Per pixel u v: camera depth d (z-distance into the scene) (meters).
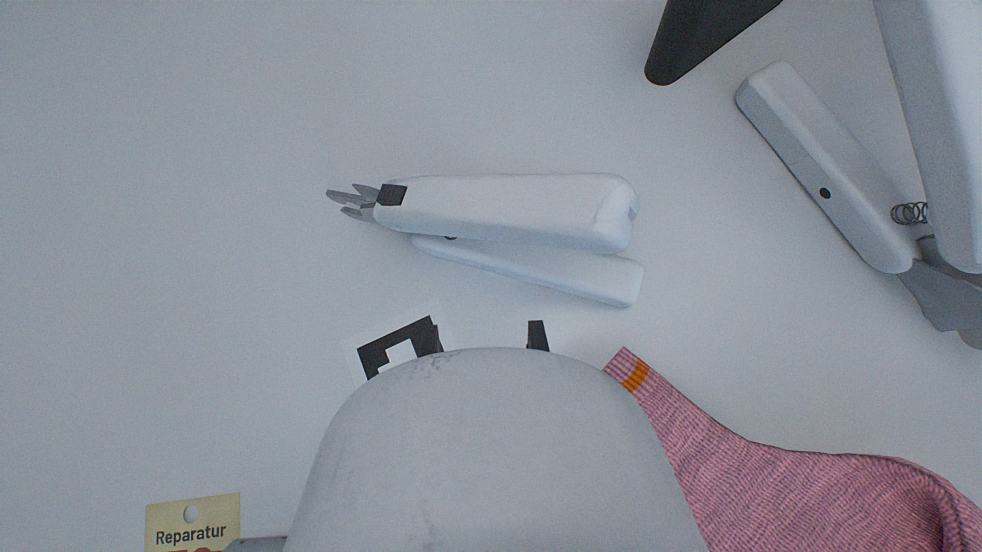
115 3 0.297
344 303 0.227
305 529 0.069
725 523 0.177
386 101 0.252
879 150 0.210
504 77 0.245
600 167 0.226
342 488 0.070
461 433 0.072
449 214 0.153
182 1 0.289
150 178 0.260
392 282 0.226
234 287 0.237
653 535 0.061
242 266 0.239
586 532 0.058
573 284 0.193
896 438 0.182
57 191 0.267
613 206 0.120
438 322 0.218
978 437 0.179
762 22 0.233
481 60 0.250
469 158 0.237
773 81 0.201
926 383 0.185
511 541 0.056
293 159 0.251
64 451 0.228
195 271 0.242
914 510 0.169
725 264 0.207
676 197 0.217
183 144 0.263
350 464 0.074
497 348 0.093
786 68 0.202
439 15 0.260
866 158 0.188
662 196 0.218
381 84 0.255
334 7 0.272
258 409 0.220
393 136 0.246
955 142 0.140
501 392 0.079
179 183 0.257
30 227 0.264
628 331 0.206
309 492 0.077
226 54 0.275
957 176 0.144
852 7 0.228
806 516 0.174
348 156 0.247
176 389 0.228
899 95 0.149
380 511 0.063
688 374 0.198
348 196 0.204
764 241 0.207
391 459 0.071
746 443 0.184
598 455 0.071
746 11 0.214
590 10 0.248
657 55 0.216
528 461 0.067
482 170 0.234
